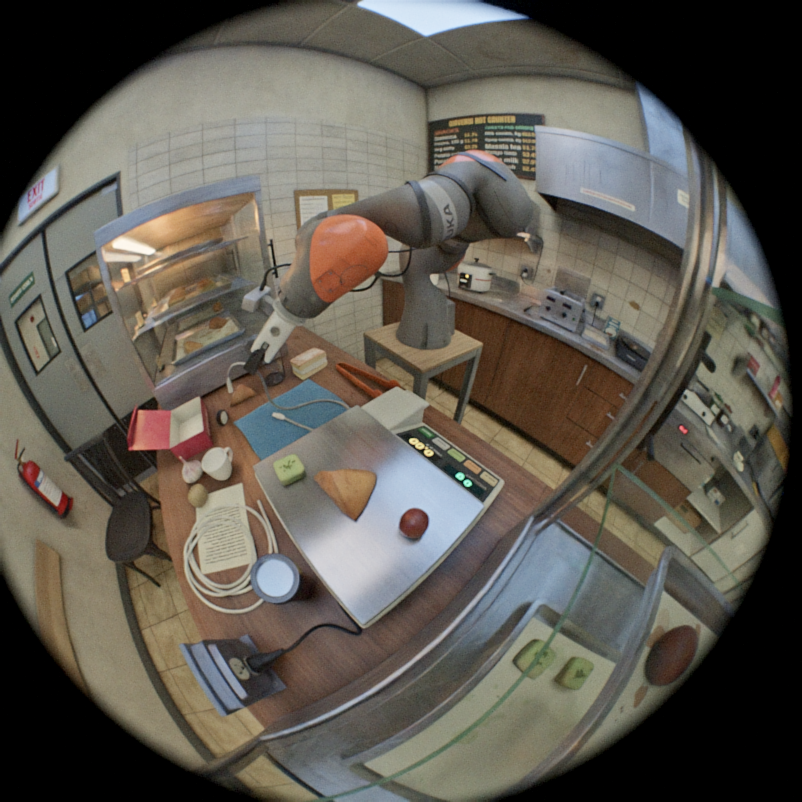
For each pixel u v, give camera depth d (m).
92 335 0.635
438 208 0.297
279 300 0.403
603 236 0.838
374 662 0.204
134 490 0.756
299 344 0.894
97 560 0.487
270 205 1.028
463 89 0.638
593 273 1.053
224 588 0.270
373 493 0.316
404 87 0.732
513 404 1.548
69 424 0.619
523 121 0.624
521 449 1.561
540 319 1.174
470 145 1.067
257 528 0.368
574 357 1.050
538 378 1.306
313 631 0.239
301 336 0.949
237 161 0.703
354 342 2.142
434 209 0.297
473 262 1.400
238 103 0.388
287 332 0.397
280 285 0.357
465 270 1.411
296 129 0.741
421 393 0.872
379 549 0.256
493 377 1.599
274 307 0.381
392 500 0.308
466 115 0.852
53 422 0.491
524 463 1.466
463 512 0.288
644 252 0.637
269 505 0.406
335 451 0.372
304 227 0.324
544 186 0.664
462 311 1.532
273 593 0.216
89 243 0.362
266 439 0.528
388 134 1.072
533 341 1.227
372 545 0.260
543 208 1.066
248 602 0.260
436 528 0.274
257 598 0.269
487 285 1.440
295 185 1.033
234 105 0.386
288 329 0.394
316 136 0.847
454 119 0.942
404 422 0.451
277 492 0.314
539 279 1.427
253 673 0.138
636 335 0.967
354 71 0.485
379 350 0.981
